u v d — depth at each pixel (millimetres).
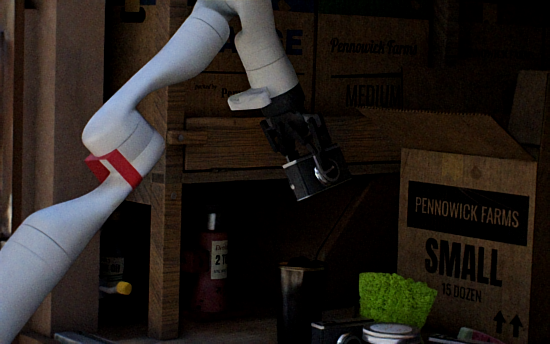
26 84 2267
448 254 2346
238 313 2504
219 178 2283
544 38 2913
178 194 2227
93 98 2284
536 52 2897
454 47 2660
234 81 2334
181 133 2201
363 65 2544
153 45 2313
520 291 2225
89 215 1809
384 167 2556
